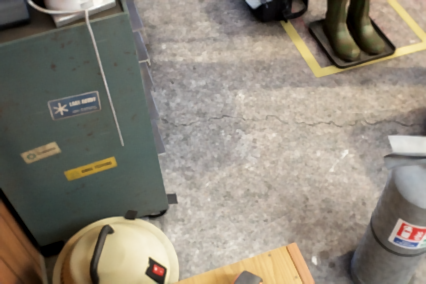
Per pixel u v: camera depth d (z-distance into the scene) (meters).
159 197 1.730
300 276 0.833
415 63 2.418
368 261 1.599
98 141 1.416
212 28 2.586
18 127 1.271
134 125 1.418
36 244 1.761
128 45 1.201
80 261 1.312
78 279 1.289
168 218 1.921
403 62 2.423
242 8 2.683
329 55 2.425
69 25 1.125
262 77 2.368
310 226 1.893
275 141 2.139
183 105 2.268
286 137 2.151
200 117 2.224
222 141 2.142
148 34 2.566
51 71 1.178
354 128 2.176
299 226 1.893
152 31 2.579
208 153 2.105
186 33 2.565
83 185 1.540
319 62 2.425
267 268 0.842
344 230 1.880
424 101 2.267
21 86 1.178
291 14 2.516
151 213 1.789
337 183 2.007
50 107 1.259
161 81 2.361
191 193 1.988
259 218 1.917
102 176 1.539
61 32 1.107
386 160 1.245
